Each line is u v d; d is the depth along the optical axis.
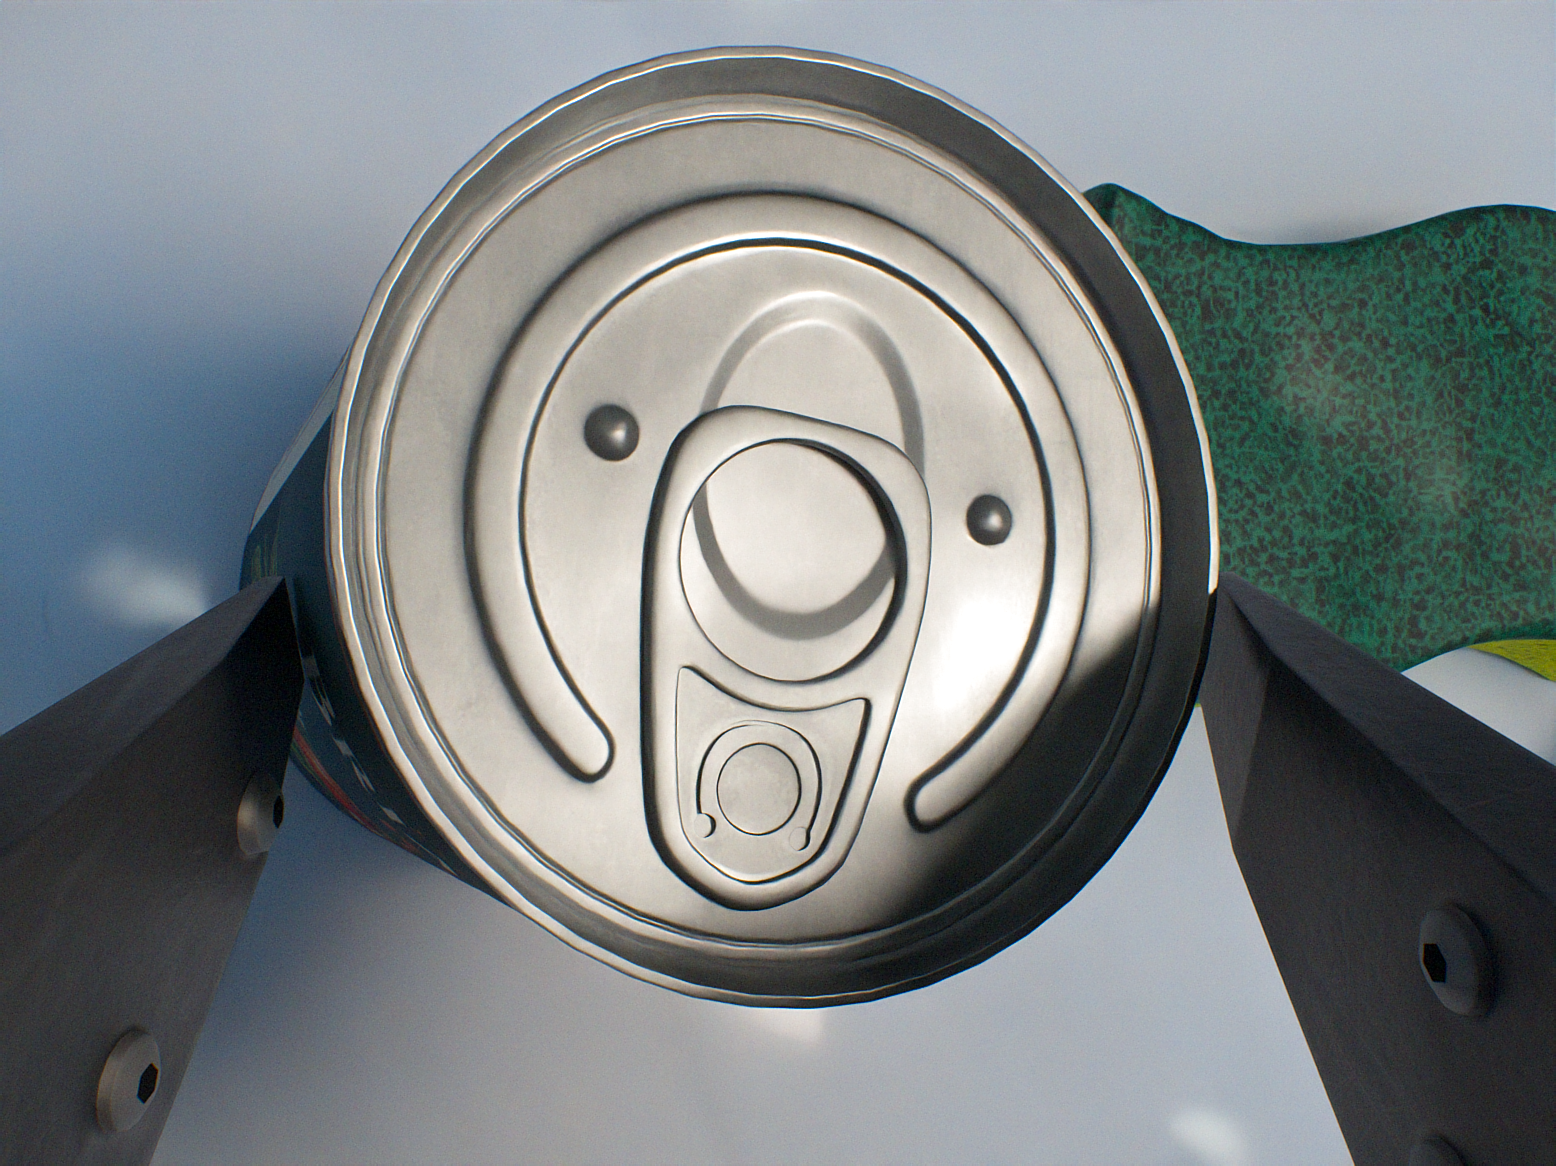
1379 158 0.265
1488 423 0.234
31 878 0.090
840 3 0.229
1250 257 0.221
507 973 0.201
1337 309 0.226
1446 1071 0.095
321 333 0.199
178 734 0.104
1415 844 0.095
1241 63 0.256
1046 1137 0.228
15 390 0.186
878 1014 0.220
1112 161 0.245
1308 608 0.219
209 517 0.192
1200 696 0.129
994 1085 0.226
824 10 0.228
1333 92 0.262
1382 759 0.098
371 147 0.203
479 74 0.209
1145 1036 0.236
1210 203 0.252
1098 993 0.233
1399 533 0.228
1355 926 0.104
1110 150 0.245
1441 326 0.232
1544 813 0.091
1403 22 0.268
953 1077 0.224
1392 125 0.266
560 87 0.213
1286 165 0.258
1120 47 0.247
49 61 0.190
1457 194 0.270
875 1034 0.220
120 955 0.100
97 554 0.187
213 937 0.112
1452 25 0.272
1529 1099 0.087
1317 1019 0.110
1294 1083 0.245
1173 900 0.239
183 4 0.196
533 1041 0.202
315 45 0.201
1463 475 0.233
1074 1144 0.230
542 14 0.213
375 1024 0.195
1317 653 0.111
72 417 0.188
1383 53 0.266
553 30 0.213
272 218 0.198
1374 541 0.226
